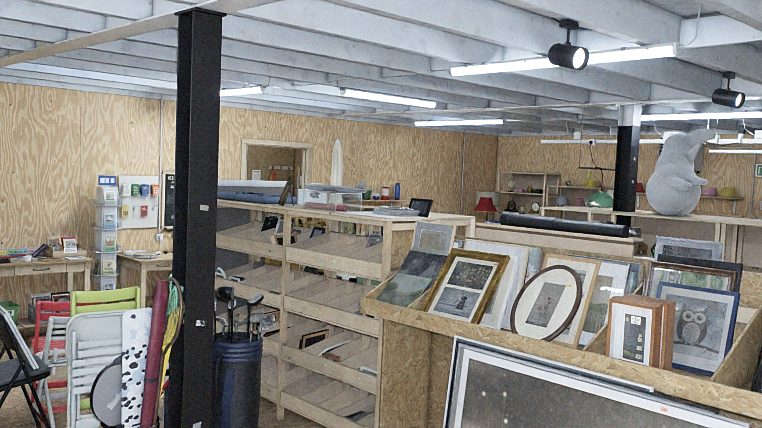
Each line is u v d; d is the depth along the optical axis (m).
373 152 9.935
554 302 3.367
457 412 3.322
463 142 11.280
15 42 4.809
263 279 5.456
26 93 6.760
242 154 8.442
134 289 4.613
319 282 5.106
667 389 2.707
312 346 4.809
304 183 9.176
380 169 10.054
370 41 3.878
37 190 6.890
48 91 6.894
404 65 4.900
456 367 3.375
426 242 4.129
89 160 7.211
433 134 10.774
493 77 5.597
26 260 6.450
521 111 7.881
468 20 3.532
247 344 3.586
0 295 6.734
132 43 4.761
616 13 3.373
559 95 6.266
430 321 3.590
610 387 2.814
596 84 5.556
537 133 11.315
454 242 4.017
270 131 8.707
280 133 8.813
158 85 6.767
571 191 10.861
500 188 11.860
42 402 4.776
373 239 4.747
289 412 5.078
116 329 4.217
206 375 3.365
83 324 4.102
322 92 6.656
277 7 3.441
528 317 3.395
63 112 7.004
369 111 8.678
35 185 6.874
